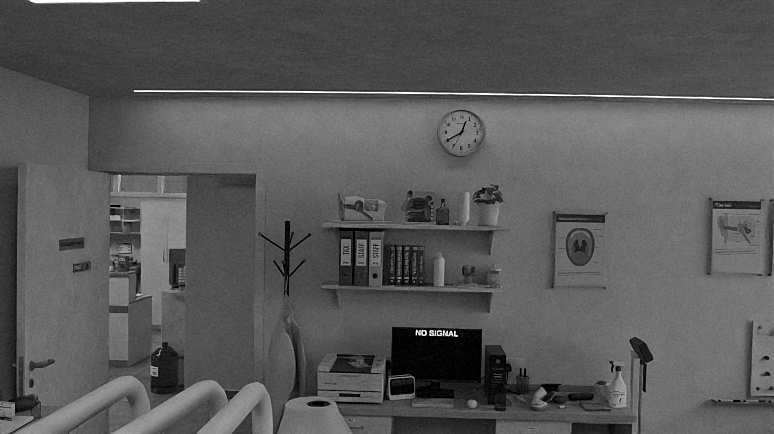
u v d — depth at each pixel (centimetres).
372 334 430.2
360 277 408.2
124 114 436.4
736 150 419.0
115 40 287.1
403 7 234.6
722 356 420.4
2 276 348.3
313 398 155.2
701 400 421.2
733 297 419.8
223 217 658.7
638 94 395.0
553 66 324.8
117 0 219.0
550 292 425.0
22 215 337.1
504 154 425.6
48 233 359.9
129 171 435.0
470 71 341.2
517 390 417.1
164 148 435.3
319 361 431.8
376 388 387.6
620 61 310.2
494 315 426.6
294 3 232.0
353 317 430.7
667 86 367.7
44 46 298.6
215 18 251.9
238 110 433.0
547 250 424.8
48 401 361.5
